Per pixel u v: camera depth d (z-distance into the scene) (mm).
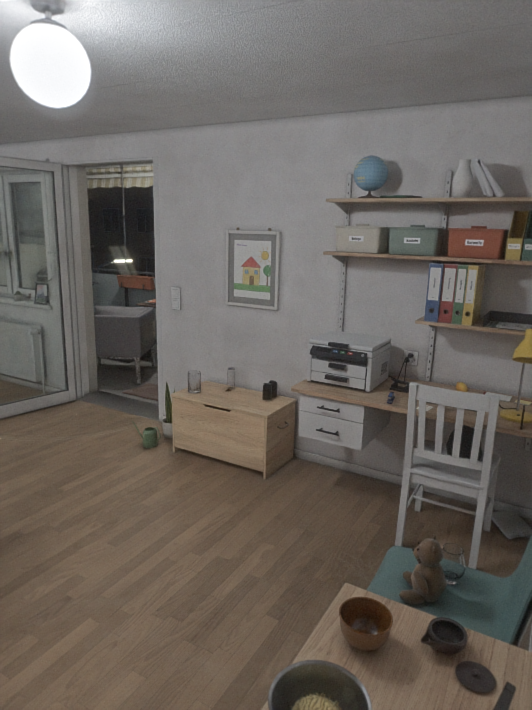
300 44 2030
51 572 2487
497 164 2812
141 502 3140
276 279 3604
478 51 2054
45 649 2036
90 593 2353
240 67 2339
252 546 2734
